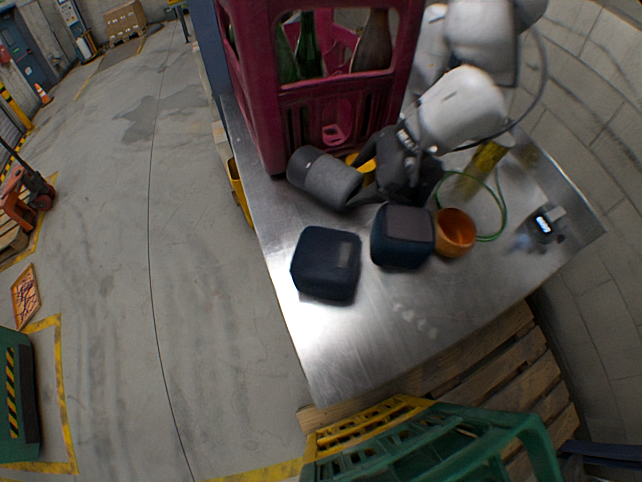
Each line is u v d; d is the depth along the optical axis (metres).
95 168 1.706
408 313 0.373
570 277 0.798
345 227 0.446
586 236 0.406
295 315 0.374
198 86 2.228
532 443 0.243
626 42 0.278
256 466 0.839
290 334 0.361
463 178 0.506
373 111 0.451
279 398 0.987
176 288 1.220
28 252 1.318
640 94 0.318
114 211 1.470
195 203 1.477
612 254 0.584
